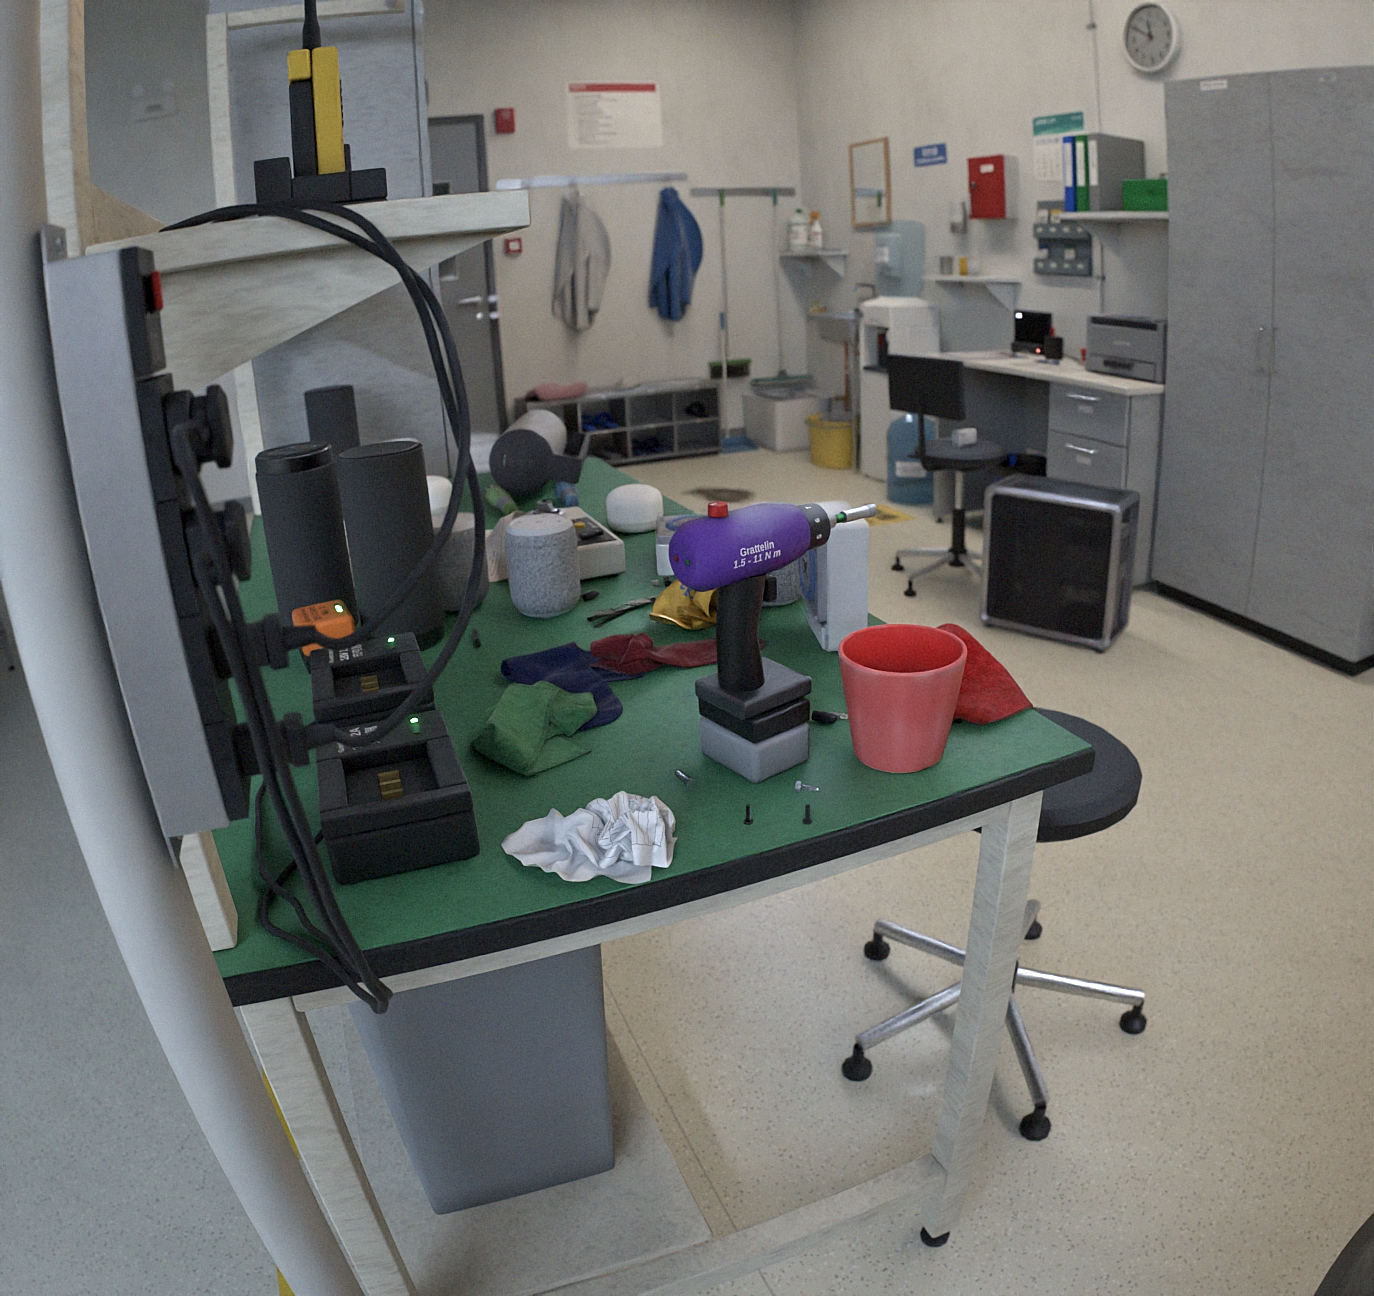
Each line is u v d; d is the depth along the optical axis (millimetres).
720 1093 1356
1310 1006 1325
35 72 312
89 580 382
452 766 703
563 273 5476
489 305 5461
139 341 353
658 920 704
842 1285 1015
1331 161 2117
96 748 394
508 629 1137
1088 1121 1210
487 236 532
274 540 1090
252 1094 487
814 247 5647
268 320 503
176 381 494
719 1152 1246
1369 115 1942
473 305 5432
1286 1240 925
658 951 1687
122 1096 1314
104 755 397
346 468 1005
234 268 487
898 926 1578
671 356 5958
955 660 778
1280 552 2633
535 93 5148
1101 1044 1352
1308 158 2189
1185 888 1691
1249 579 2773
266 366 1864
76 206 429
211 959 466
